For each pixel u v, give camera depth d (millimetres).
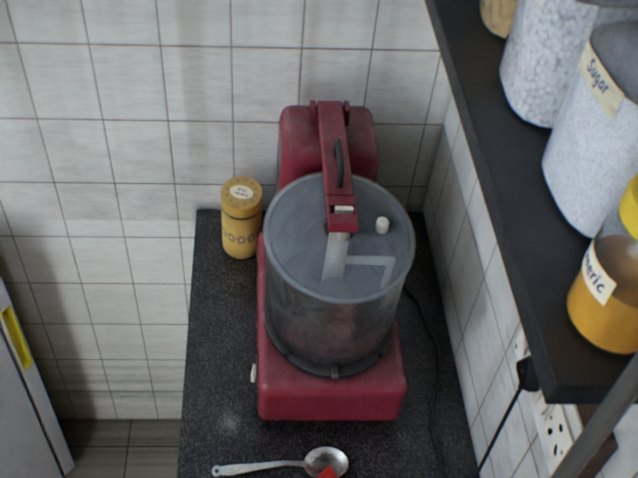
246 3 1178
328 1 1178
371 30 1218
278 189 1220
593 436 345
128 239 1584
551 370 452
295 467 1140
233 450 1156
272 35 1221
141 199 1496
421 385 1246
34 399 1723
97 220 1539
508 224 534
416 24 1211
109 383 2012
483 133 603
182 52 1242
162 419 2164
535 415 837
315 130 1171
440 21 719
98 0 1169
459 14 727
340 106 1163
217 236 1461
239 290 1371
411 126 1369
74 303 1747
